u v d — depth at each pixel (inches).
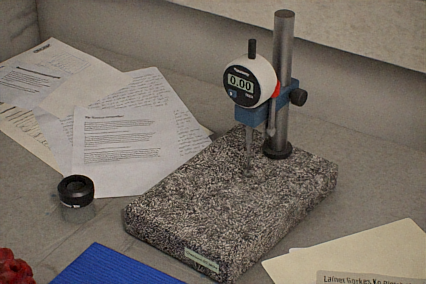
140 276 39.15
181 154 46.99
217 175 42.83
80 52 55.88
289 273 39.44
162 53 56.96
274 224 39.95
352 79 49.87
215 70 55.20
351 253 40.55
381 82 48.91
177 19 54.75
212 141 48.11
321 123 49.59
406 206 43.46
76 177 42.42
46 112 50.40
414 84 47.81
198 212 40.49
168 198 41.34
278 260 40.16
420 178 45.35
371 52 45.93
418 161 46.58
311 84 51.64
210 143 47.85
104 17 58.17
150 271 39.41
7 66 54.88
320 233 41.78
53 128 49.04
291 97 41.58
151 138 48.16
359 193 44.32
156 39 56.61
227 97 51.87
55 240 41.36
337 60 49.76
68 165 46.20
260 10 48.45
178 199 41.28
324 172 43.04
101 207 43.39
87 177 42.37
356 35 45.90
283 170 43.17
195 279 39.19
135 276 39.15
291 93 41.82
